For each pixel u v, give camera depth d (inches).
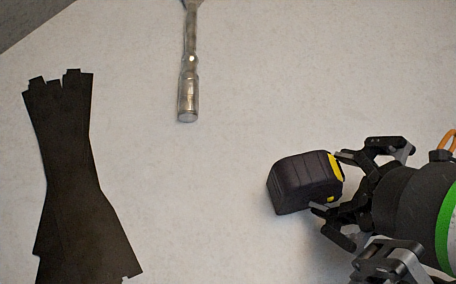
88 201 25.88
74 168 26.56
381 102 30.13
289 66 30.79
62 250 24.81
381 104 30.06
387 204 20.05
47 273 24.27
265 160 27.95
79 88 28.72
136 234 25.65
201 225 26.10
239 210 26.60
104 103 28.85
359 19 32.88
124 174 27.04
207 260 25.32
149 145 27.88
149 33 31.21
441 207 17.10
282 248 25.84
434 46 32.41
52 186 26.08
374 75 30.96
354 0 33.61
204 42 31.16
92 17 31.52
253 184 27.29
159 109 28.90
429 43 32.48
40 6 35.50
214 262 25.30
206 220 26.24
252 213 26.57
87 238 25.07
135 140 27.96
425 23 33.24
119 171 27.09
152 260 25.13
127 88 29.38
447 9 34.04
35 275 24.30
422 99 30.45
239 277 25.05
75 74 29.10
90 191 26.12
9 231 25.18
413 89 30.73
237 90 29.79
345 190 27.47
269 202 26.90
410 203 18.42
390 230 20.21
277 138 28.59
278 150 28.27
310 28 32.22
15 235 25.11
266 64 30.74
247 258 25.50
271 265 25.42
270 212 26.66
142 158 27.52
